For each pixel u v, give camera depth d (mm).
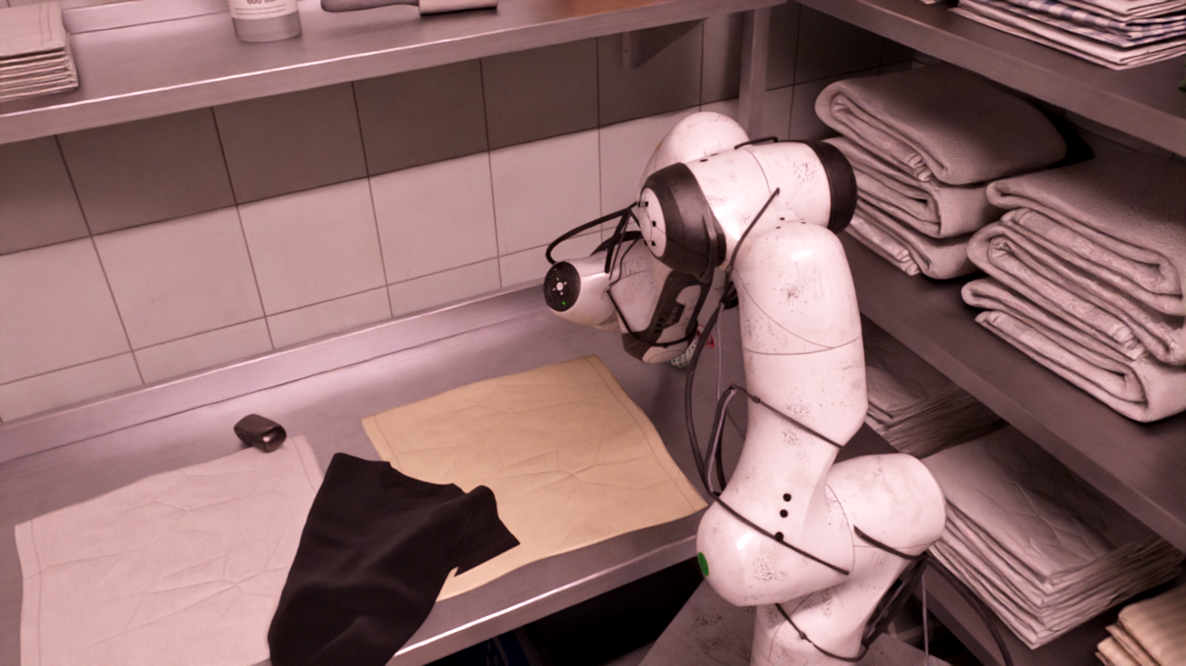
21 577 1259
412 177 1535
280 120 1400
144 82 1060
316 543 1275
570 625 1969
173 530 1320
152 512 1351
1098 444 1173
